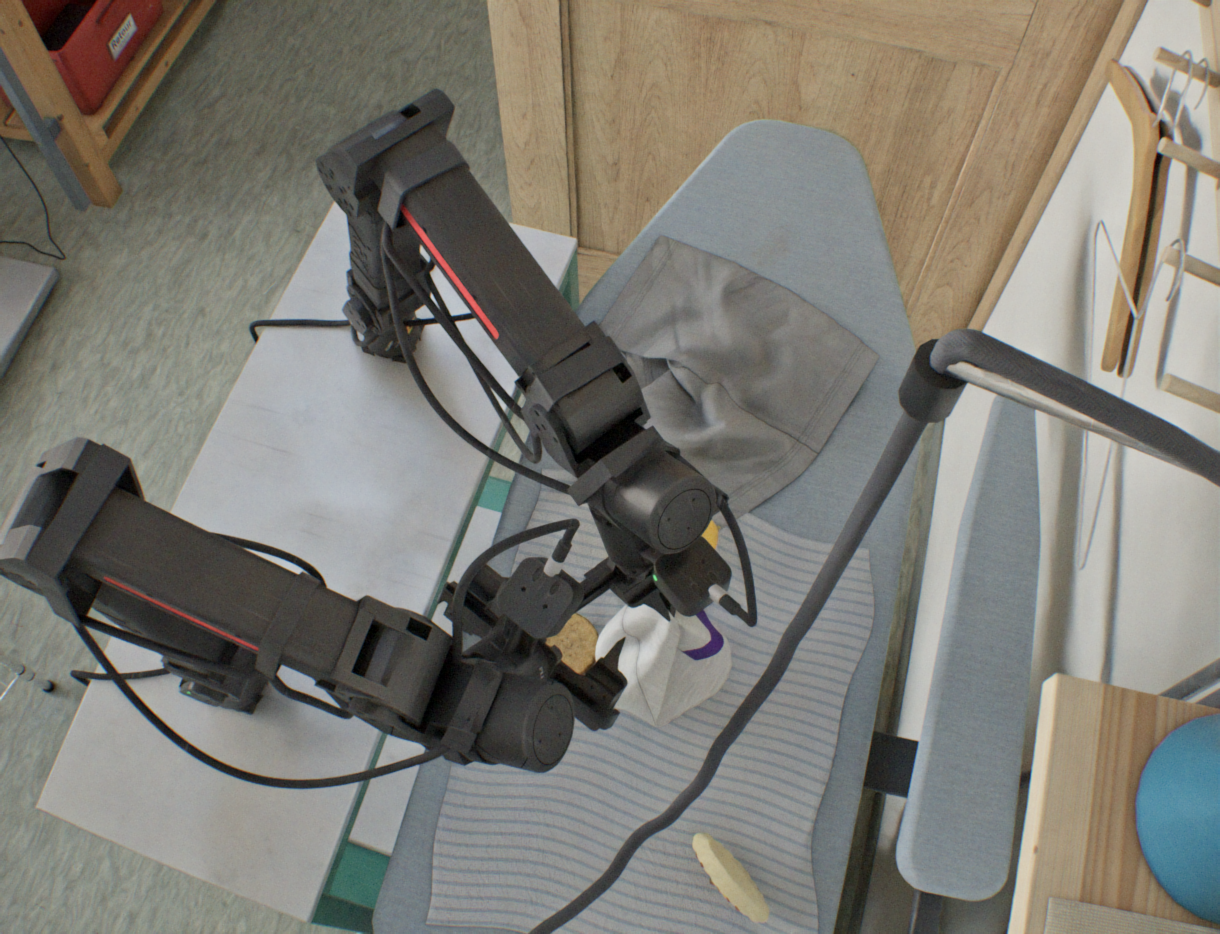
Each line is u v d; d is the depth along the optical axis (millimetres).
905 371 1188
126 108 2409
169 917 1768
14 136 2363
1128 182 1208
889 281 1241
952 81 1548
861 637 1055
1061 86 1487
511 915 939
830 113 1668
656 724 1006
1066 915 457
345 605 679
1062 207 1516
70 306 2320
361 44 2677
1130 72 1132
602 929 935
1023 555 983
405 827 974
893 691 1964
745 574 779
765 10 1497
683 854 965
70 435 2177
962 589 968
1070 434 1254
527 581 768
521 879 953
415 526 1080
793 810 983
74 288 2341
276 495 1092
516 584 770
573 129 1826
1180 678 796
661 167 1871
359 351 1167
